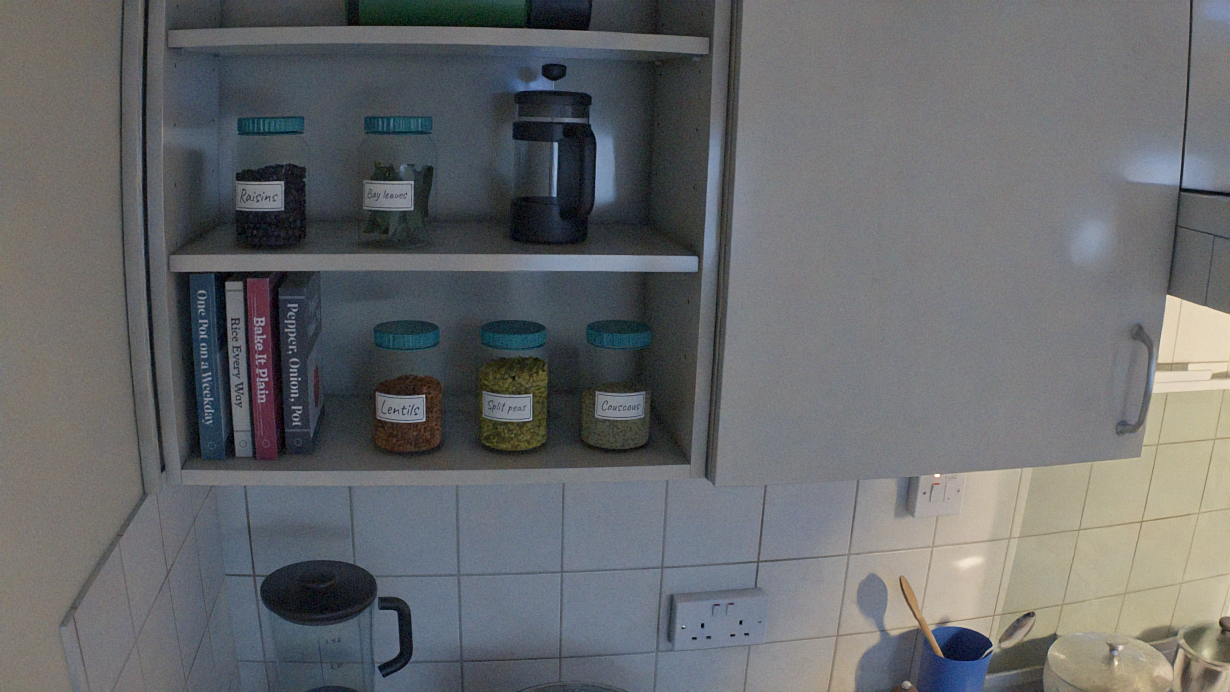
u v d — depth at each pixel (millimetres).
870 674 1586
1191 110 1102
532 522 1411
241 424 1052
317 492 1344
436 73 1237
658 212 1269
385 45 1002
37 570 667
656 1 1266
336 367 1298
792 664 1550
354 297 1282
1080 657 1449
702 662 1517
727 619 1468
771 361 1069
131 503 934
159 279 961
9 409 634
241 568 1348
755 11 981
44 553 685
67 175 754
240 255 983
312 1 1187
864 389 1098
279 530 1346
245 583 1354
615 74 1279
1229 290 1040
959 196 1067
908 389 1108
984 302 1102
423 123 1033
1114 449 1188
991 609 1604
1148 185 1112
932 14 1015
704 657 1516
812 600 1528
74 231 777
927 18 1015
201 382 1024
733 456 1086
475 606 1425
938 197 1063
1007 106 1054
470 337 1322
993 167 1067
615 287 1343
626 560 1452
